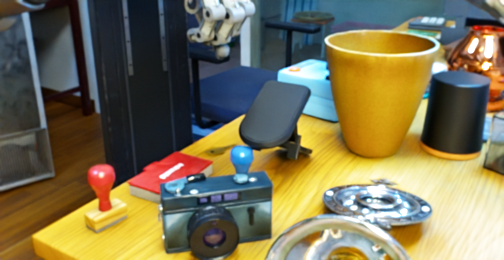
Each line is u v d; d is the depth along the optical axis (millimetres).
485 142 736
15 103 1983
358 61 614
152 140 1347
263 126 572
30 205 1977
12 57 1926
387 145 674
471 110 658
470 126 665
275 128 567
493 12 514
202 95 1739
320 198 589
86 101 2852
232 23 506
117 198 590
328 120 821
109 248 500
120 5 1191
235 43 4622
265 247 500
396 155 697
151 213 560
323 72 838
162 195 472
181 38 1291
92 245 504
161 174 609
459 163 673
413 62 605
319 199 587
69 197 2033
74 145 2509
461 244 504
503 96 867
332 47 642
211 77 1941
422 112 854
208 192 477
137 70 1264
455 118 664
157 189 574
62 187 2111
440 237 515
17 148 2037
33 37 2812
